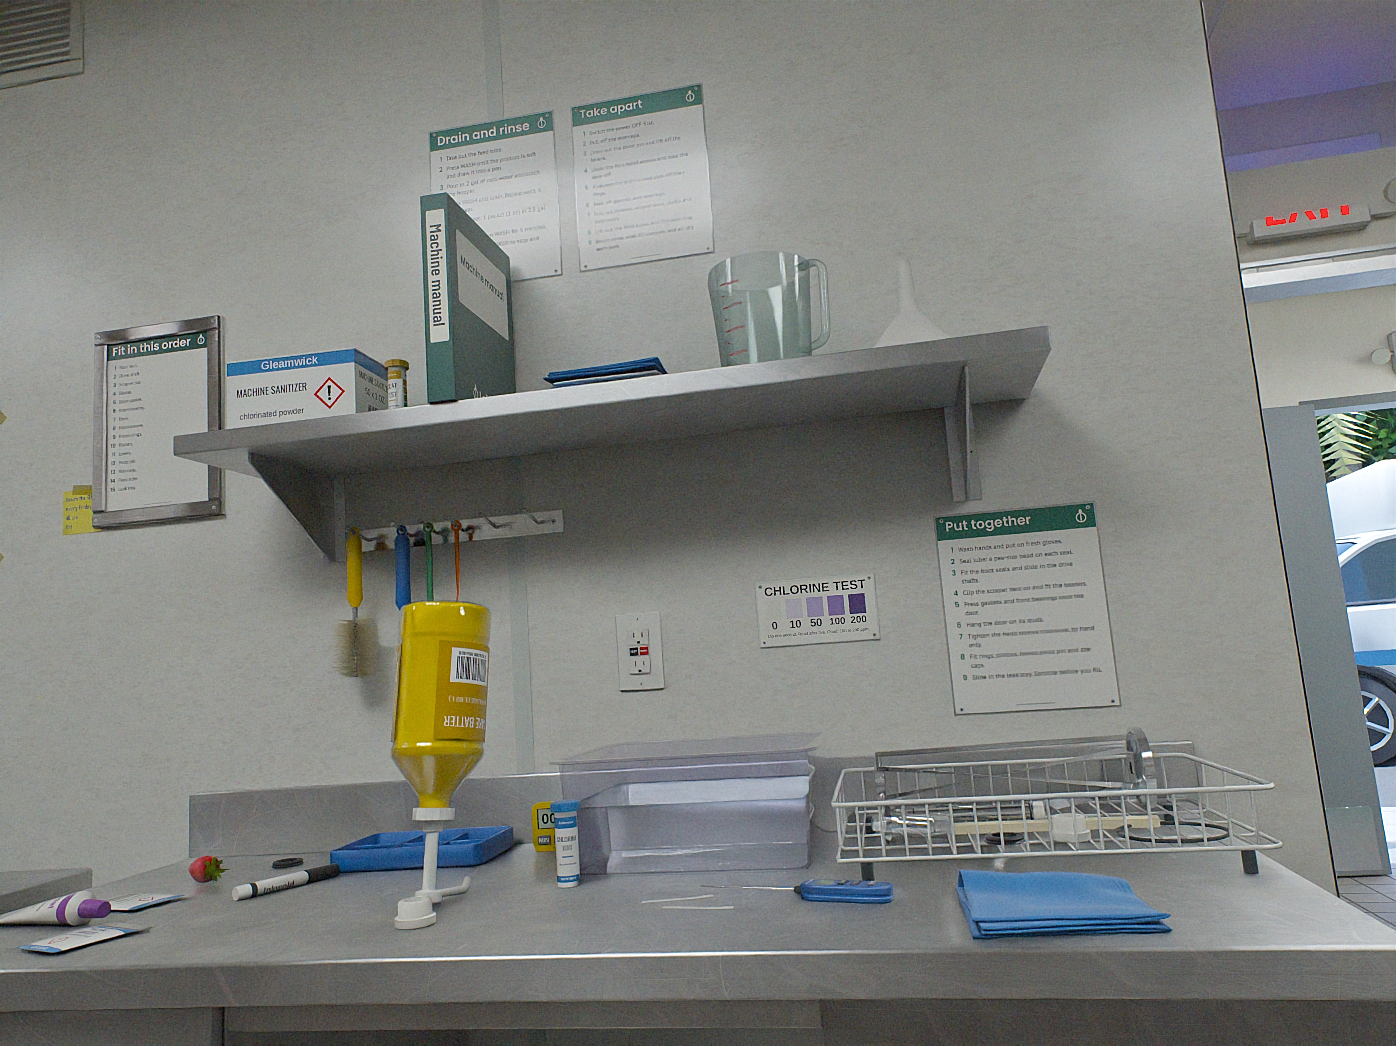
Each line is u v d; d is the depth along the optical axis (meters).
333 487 1.675
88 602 1.745
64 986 1.000
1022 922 0.874
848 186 1.569
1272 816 1.345
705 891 1.116
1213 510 1.406
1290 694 1.358
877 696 1.464
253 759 1.647
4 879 1.568
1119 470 1.437
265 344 1.740
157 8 1.873
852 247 1.555
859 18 1.600
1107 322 1.466
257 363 1.522
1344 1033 0.799
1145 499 1.425
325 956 0.963
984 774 1.403
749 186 1.601
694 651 1.525
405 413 1.394
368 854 1.385
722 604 1.526
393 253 1.713
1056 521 1.443
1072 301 1.479
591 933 0.973
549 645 1.572
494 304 1.561
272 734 1.646
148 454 1.750
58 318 1.831
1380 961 0.783
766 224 1.588
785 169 1.593
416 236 1.708
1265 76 3.004
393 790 1.571
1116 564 1.422
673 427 1.498
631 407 1.366
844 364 1.280
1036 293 1.491
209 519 1.719
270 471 1.510
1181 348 1.441
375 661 1.626
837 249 1.560
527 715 1.562
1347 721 4.657
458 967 0.924
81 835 1.691
